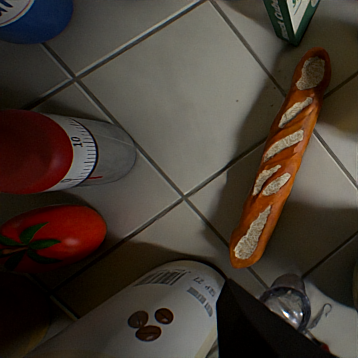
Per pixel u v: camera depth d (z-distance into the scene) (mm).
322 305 222
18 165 127
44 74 180
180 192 199
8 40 168
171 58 194
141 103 191
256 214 185
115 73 188
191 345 141
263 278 212
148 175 194
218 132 201
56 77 181
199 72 197
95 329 117
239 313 54
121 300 140
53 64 181
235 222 206
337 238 222
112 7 186
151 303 141
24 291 173
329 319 223
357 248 225
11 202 179
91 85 185
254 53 205
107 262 191
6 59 176
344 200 222
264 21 205
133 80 190
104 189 189
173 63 194
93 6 184
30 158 128
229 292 61
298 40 202
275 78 208
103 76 186
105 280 191
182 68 195
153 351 120
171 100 195
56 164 135
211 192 202
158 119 194
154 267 197
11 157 127
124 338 117
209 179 203
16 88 177
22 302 168
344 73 217
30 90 179
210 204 202
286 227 214
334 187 220
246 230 184
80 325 120
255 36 204
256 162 207
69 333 115
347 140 220
